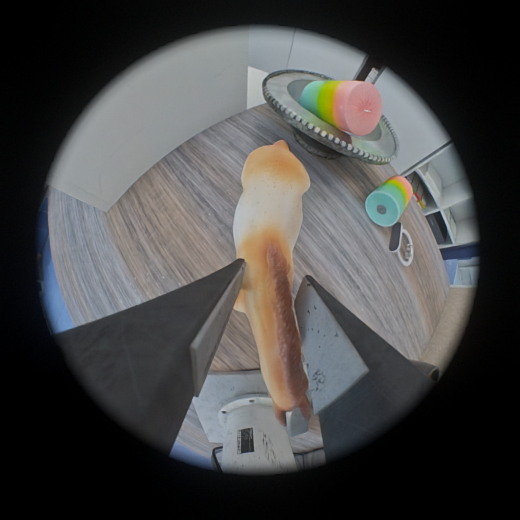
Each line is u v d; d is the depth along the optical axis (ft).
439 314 0.708
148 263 0.611
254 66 2.656
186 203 0.663
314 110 0.448
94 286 0.556
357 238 0.708
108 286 0.569
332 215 0.712
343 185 0.747
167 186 0.668
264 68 2.578
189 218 0.655
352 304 0.658
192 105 0.530
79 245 0.572
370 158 0.427
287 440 0.301
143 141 0.510
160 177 0.672
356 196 0.745
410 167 2.181
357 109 0.304
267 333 0.177
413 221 0.782
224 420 0.456
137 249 0.614
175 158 0.694
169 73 0.297
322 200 0.718
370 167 0.799
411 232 0.764
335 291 0.660
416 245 0.755
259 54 2.157
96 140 0.303
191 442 0.445
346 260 0.685
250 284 0.233
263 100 0.817
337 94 0.298
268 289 0.205
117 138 0.383
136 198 0.647
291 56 1.833
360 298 0.665
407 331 0.661
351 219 0.720
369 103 0.279
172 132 0.599
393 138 0.499
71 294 0.518
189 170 0.688
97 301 0.546
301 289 0.226
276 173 0.258
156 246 0.625
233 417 0.419
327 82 0.324
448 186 1.749
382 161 0.435
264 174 0.259
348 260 0.686
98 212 0.614
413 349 0.645
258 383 0.536
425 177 1.864
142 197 0.650
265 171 0.259
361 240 0.708
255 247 0.255
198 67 0.344
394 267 0.709
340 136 0.439
